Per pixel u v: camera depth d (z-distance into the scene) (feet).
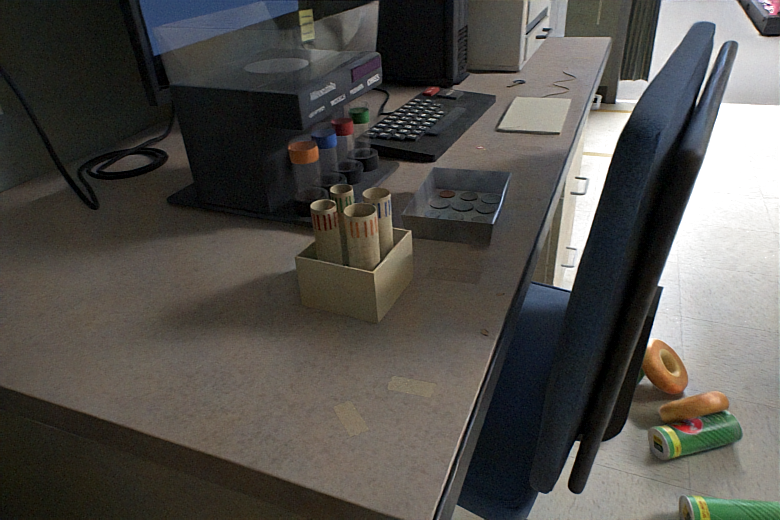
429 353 1.411
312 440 1.196
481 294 1.616
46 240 2.061
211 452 1.185
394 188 2.284
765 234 6.487
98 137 2.896
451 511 1.129
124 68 2.979
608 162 8.543
